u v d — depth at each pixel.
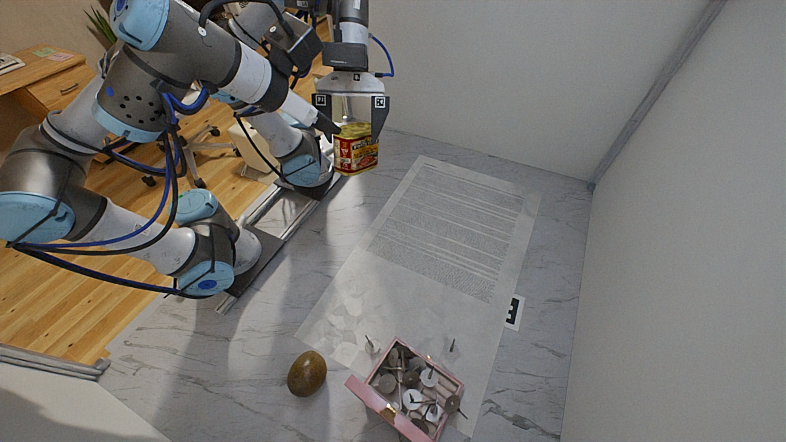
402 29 0.844
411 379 0.574
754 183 0.329
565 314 0.686
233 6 3.059
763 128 0.345
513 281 0.738
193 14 0.300
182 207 0.600
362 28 0.504
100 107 0.316
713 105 0.459
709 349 0.308
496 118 0.917
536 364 0.624
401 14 0.815
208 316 0.701
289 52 0.372
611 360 0.477
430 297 0.717
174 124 0.348
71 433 0.403
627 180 0.682
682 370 0.332
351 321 0.686
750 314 0.279
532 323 0.675
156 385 0.615
